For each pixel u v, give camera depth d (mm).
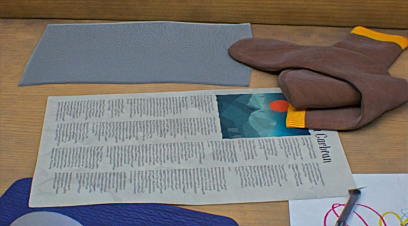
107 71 1036
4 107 969
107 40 1107
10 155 887
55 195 819
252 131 921
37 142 907
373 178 846
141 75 1027
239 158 878
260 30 1130
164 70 1037
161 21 1150
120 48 1088
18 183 837
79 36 1118
